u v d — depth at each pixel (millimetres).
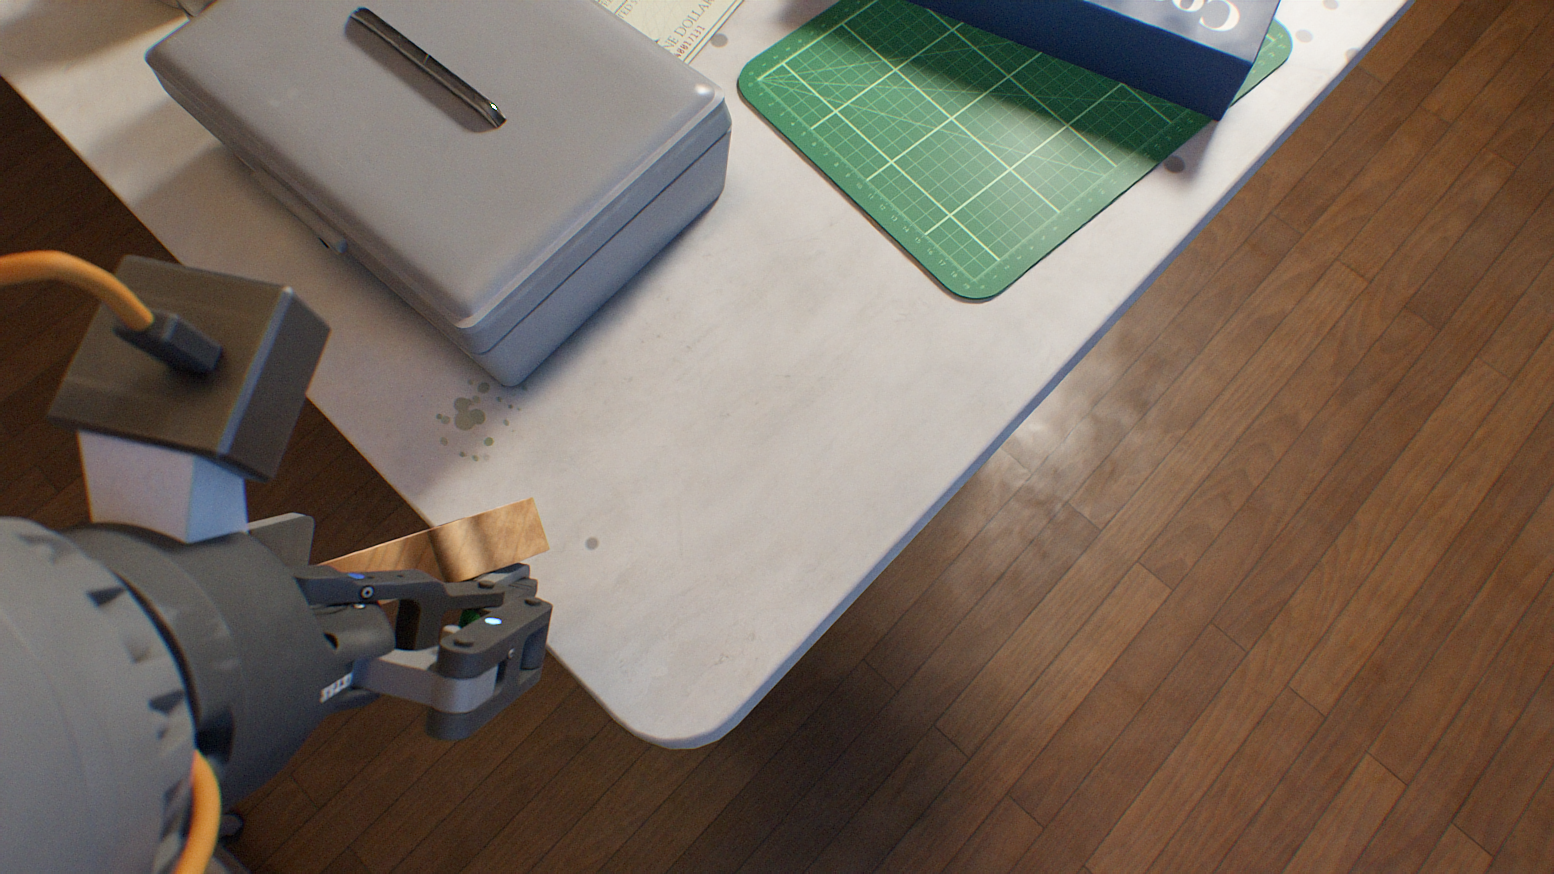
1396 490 1293
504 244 468
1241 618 1231
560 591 495
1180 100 601
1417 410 1335
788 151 594
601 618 490
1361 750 1172
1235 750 1172
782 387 537
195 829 179
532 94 501
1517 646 1218
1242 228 1442
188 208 579
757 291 559
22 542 168
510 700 285
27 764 141
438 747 1173
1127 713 1188
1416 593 1242
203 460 215
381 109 498
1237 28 566
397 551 346
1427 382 1351
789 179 587
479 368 541
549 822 1143
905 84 610
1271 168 1482
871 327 550
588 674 480
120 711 161
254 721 213
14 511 1281
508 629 277
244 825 1139
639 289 559
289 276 562
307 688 232
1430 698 1194
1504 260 1423
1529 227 1444
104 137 598
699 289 559
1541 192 1467
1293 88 613
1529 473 1302
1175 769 1164
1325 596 1241
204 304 220
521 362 517
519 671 300
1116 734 1179
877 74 613
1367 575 1251
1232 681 1202
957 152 591
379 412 531
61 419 212
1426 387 1348
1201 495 1290
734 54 622
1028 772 1163
